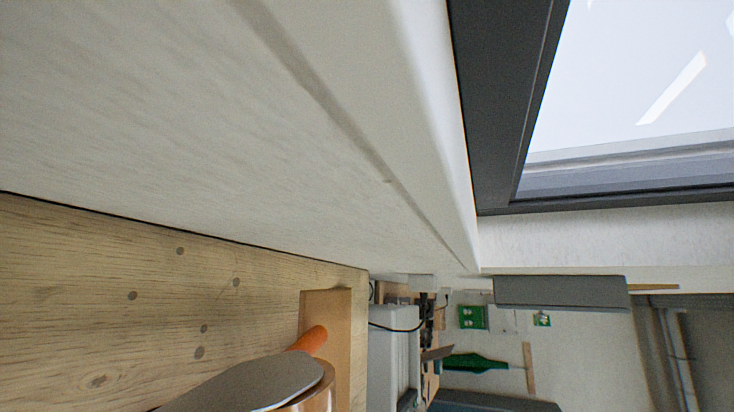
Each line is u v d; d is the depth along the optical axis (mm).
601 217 583
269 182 167
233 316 349
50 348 202
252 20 67
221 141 122
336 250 431
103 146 128
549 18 201
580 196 552
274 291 420
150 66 81
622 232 565
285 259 449
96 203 217
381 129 87
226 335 338
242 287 366
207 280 320
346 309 589
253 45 74
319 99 94
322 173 152
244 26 68
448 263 573
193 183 171
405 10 53
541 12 184
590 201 545
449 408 3455
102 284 233
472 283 1500
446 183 128
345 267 640
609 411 3343
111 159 141
